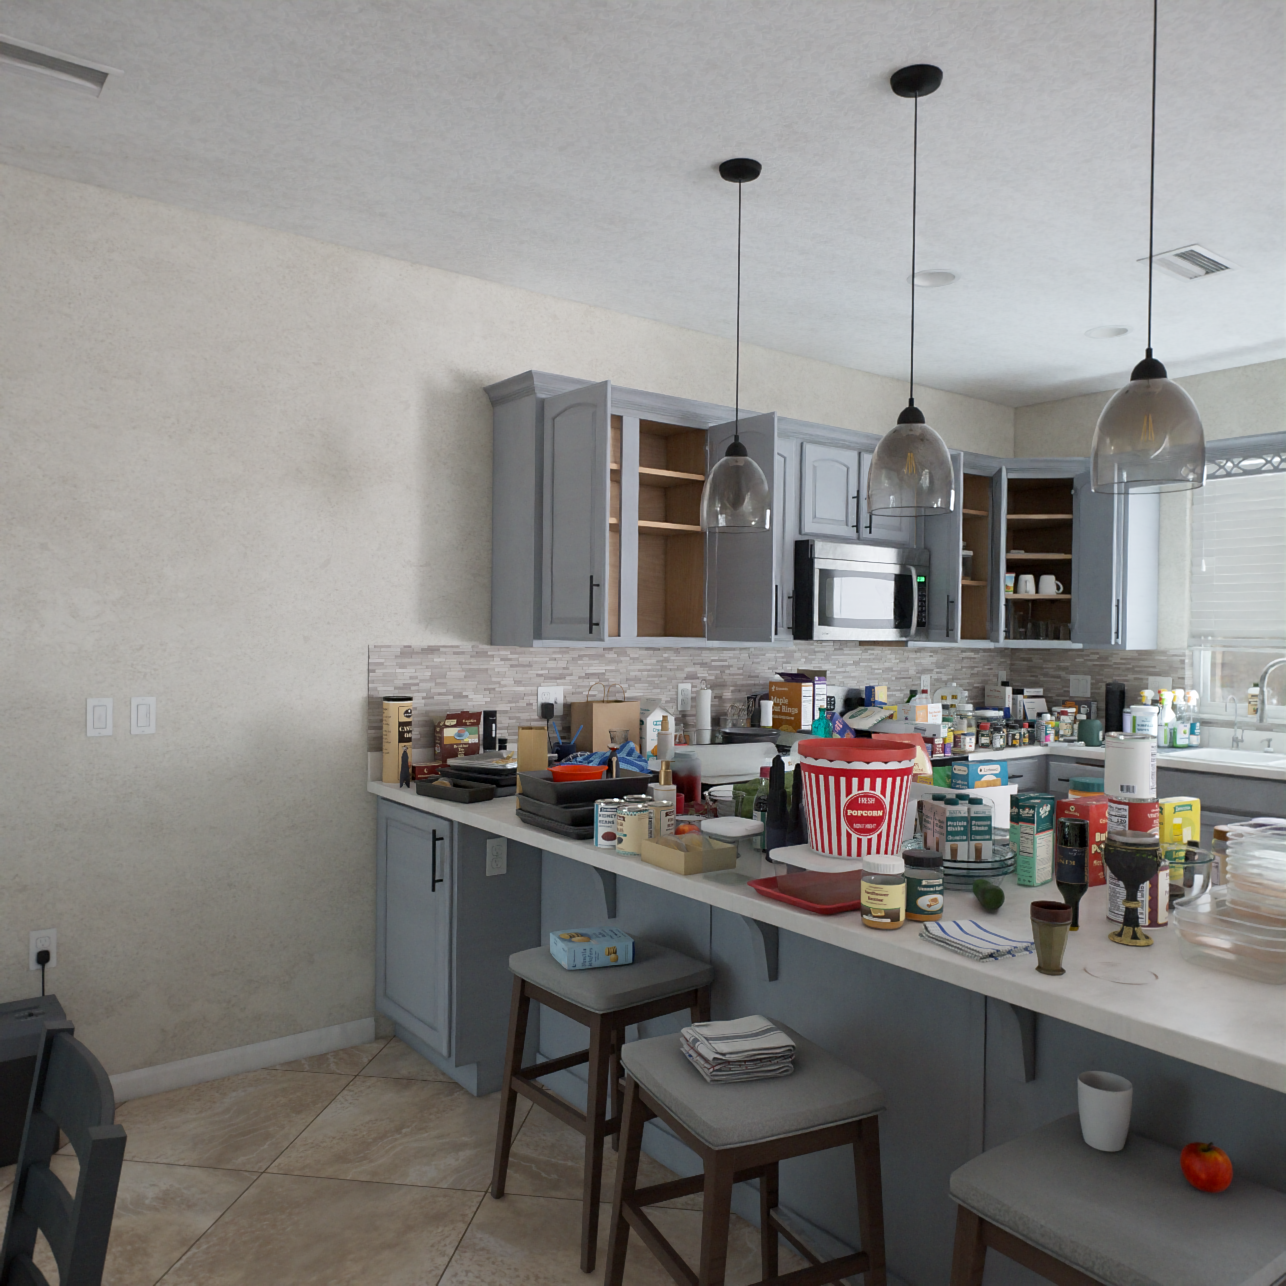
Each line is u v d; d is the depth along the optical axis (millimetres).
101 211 3092
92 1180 1040
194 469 3263
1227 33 2232
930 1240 2138
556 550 3595
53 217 3017
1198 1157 1538
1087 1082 1717
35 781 3015
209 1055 3316
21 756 2992
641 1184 2723
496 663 3918
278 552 3425
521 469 3730
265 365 3389
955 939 1791
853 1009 2303
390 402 3651
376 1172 2767
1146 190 3021
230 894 3352
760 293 3982
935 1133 2129
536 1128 3022
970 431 5675
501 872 3250
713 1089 1865
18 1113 2782
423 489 3733
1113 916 1932
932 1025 2135
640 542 4310
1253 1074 1335
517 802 3013
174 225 3214
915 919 1925
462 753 3720
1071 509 5628
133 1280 2298
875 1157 1901
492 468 3900
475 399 3852
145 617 3185
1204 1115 1706
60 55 2364
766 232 3374
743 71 2407
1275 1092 1621
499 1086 3266
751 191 3062
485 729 3790
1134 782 1903
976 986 1663
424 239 3471
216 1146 2894
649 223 3311
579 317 4123
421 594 3735
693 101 2546
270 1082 3305
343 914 3581
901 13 2175
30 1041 2787
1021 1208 1511
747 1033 1995
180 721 3251
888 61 2357
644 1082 1981
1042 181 2970
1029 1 2128
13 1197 1316
